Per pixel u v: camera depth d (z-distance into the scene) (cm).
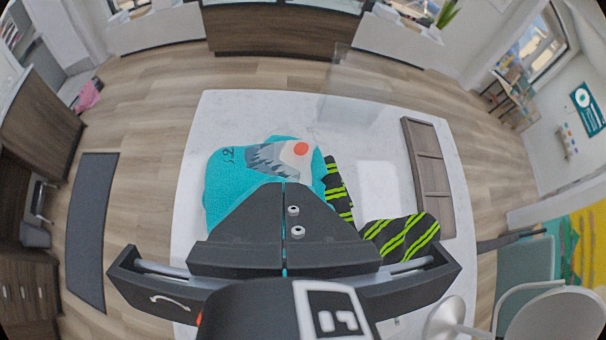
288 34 122.5
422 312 22.8
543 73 115.8
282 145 26.0
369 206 28.6
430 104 158.0
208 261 5.4
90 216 74.5
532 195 155.8
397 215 28.7
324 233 8.3
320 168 26.7
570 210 44.7
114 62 126.9
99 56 114.4
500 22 91.1
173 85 122.1
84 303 48.6
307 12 104.5
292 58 148.3
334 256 6.1
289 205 10.5
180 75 126.8
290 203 10.7
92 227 72.5
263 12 102.6
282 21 111.1
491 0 73.5
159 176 96.2
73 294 46.6
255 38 123.7
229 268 5.4
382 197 29.5
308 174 24.6
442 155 33.2
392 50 159.9
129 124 104.4
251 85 130.3
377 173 31.0
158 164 98.6
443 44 139.7
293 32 120.9
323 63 151.3
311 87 137.3
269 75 136.5
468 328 16.2
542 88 134.9
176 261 21.3
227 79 130.0
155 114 110.6
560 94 93.8
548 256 23.3
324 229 8.6
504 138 180.0
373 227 26.8
